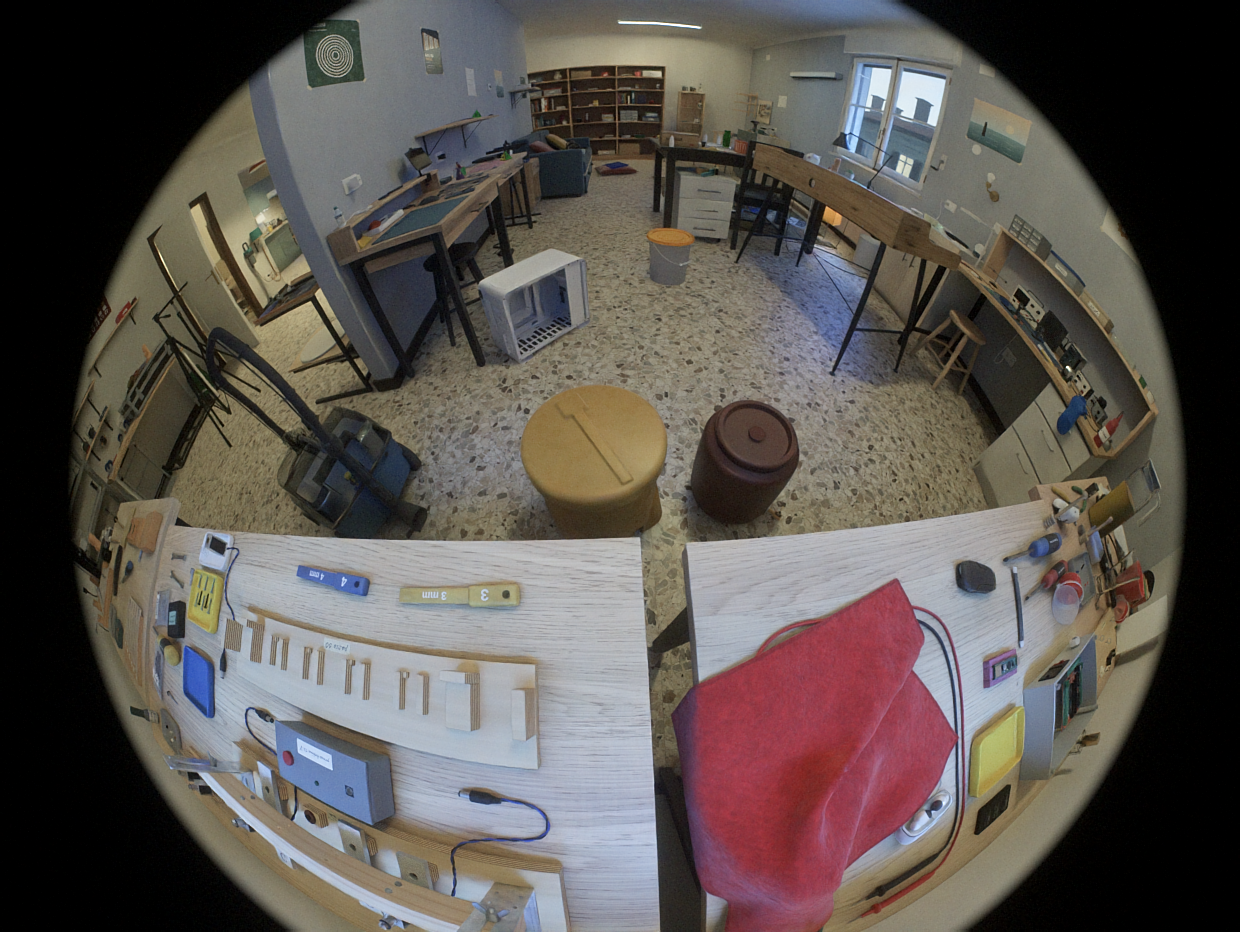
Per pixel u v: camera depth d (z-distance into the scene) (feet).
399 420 4.556
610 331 5.396
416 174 3.933
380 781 0.519
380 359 4.353
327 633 0.754
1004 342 3.984
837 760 0.598
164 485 4.030
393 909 0.205
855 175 6.818
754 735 0.718
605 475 2.558
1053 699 0.421
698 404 4.613
